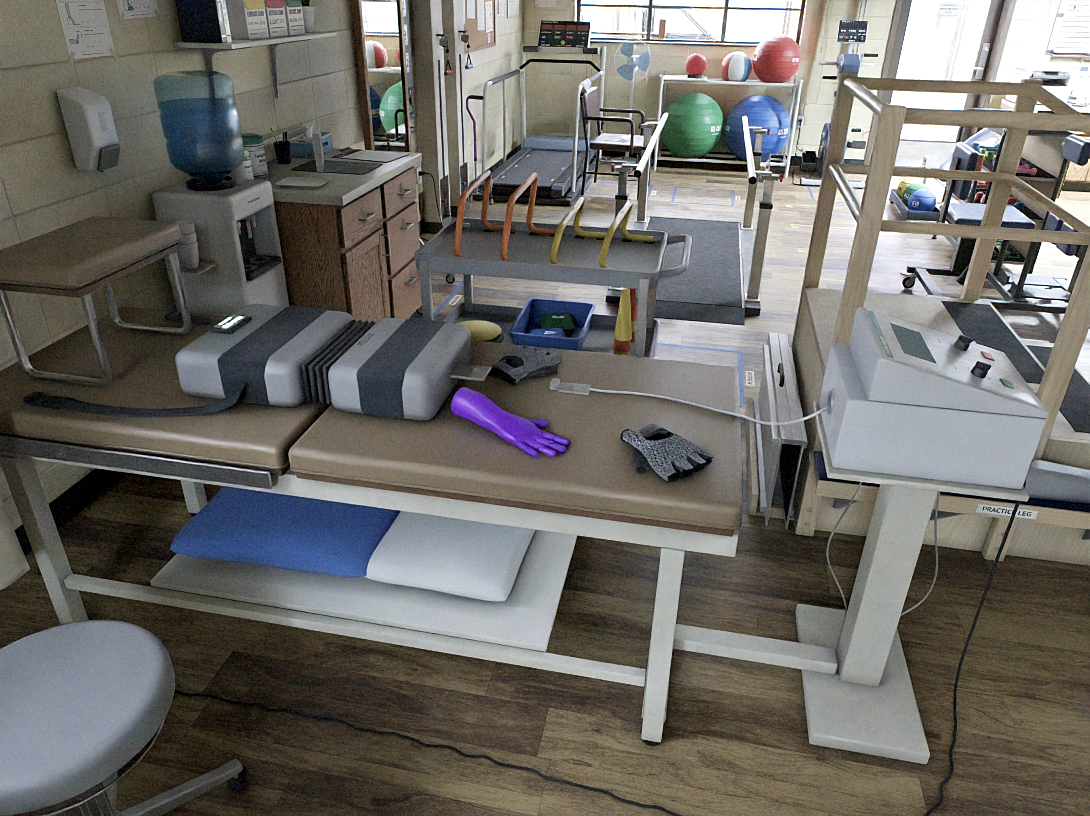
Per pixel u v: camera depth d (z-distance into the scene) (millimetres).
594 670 1897
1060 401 2320
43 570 2135
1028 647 2269
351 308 3412
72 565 2529
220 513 2221
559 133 8657
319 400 1943
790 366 3058
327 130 4289
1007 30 7372
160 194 2889
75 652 1497
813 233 3099
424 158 5651
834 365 1804
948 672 2182
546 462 1705
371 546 2141
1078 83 7458
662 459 1668
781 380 2891
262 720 2011
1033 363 2547
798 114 8079
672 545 1672
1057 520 2247
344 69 4407
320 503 2256
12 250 1903
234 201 2866
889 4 7478
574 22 7767
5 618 2317
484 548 2107
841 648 2121
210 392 1910
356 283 3449
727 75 7625
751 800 1831
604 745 1958
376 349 1914
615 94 8352
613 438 1798
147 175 2948
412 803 1813
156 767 1887
